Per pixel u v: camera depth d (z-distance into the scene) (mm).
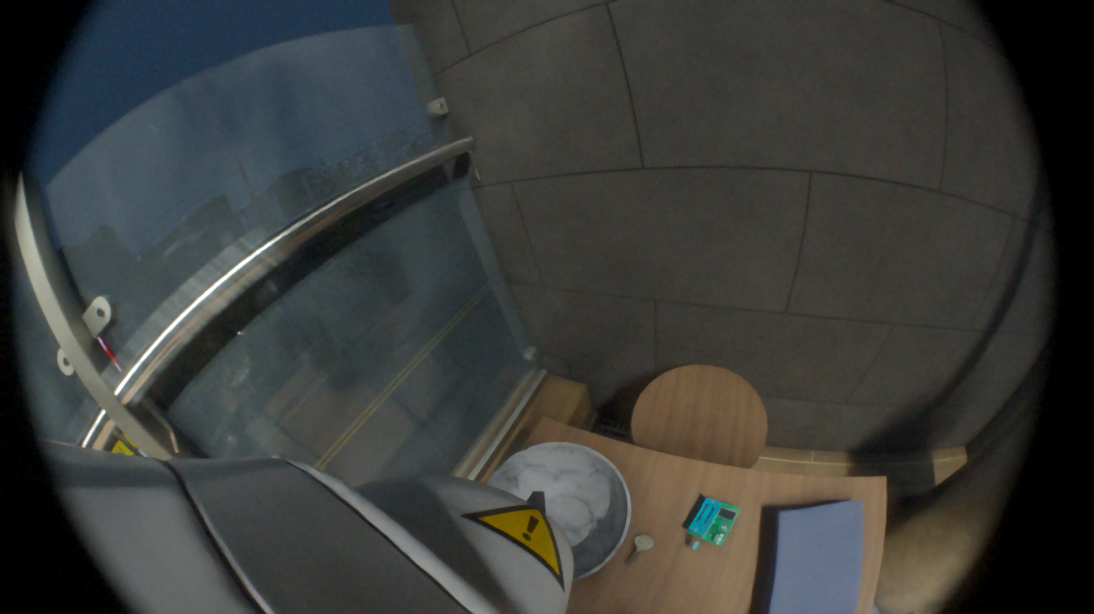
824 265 374
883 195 242
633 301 673
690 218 488
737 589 115
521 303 898
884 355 342
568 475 252
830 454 546
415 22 484
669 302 620
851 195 286
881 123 191
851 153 254
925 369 258
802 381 518
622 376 863
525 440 867
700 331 617
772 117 311
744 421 462
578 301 767
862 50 151
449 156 577
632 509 221
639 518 211
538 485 253
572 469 251
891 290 291
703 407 527
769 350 535
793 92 268
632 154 477
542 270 767
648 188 499
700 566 149
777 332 502
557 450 250
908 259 244
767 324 508
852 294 356
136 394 116
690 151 419
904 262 252
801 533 115
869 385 393
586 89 443
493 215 739
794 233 386
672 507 208
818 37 190
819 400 509
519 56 455
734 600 107
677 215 499
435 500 52
